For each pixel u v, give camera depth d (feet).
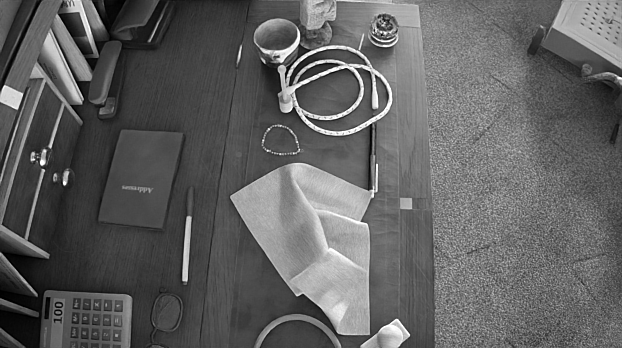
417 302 2.157
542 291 4.502
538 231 4.767
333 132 2.508
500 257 4.671
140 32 2.805
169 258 2.270
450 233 4.796
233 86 2.670
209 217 2.354
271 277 2.222
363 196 2.365
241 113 2.595
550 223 4.797
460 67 5.643
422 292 2.176
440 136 5.256
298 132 2.535
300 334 2.110
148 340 2.106
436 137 5.252
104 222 2.346
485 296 4.514
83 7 2.567
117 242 2.308
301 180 2.412
